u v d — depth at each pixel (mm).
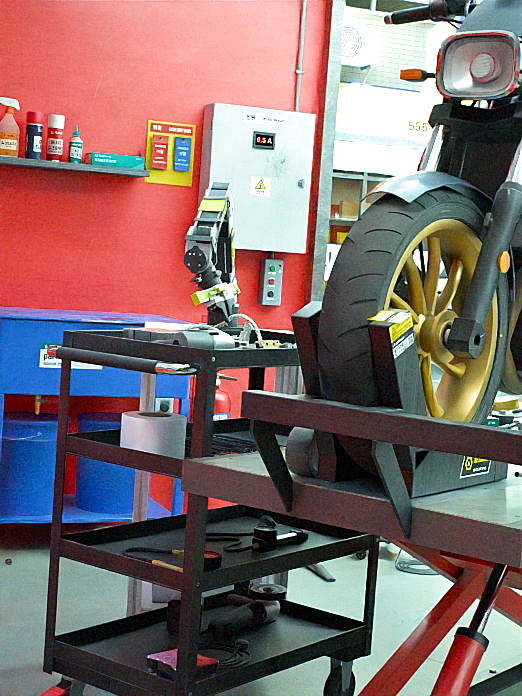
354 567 5019
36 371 4745
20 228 5188
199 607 2821
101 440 3165
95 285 5325
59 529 3053
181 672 2819
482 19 2660
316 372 2392
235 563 3098
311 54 5581
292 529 3530
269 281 5544
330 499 2418
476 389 2654
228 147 5343
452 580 3395
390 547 5418
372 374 2302
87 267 5305
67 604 4225
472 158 2855
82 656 3017
